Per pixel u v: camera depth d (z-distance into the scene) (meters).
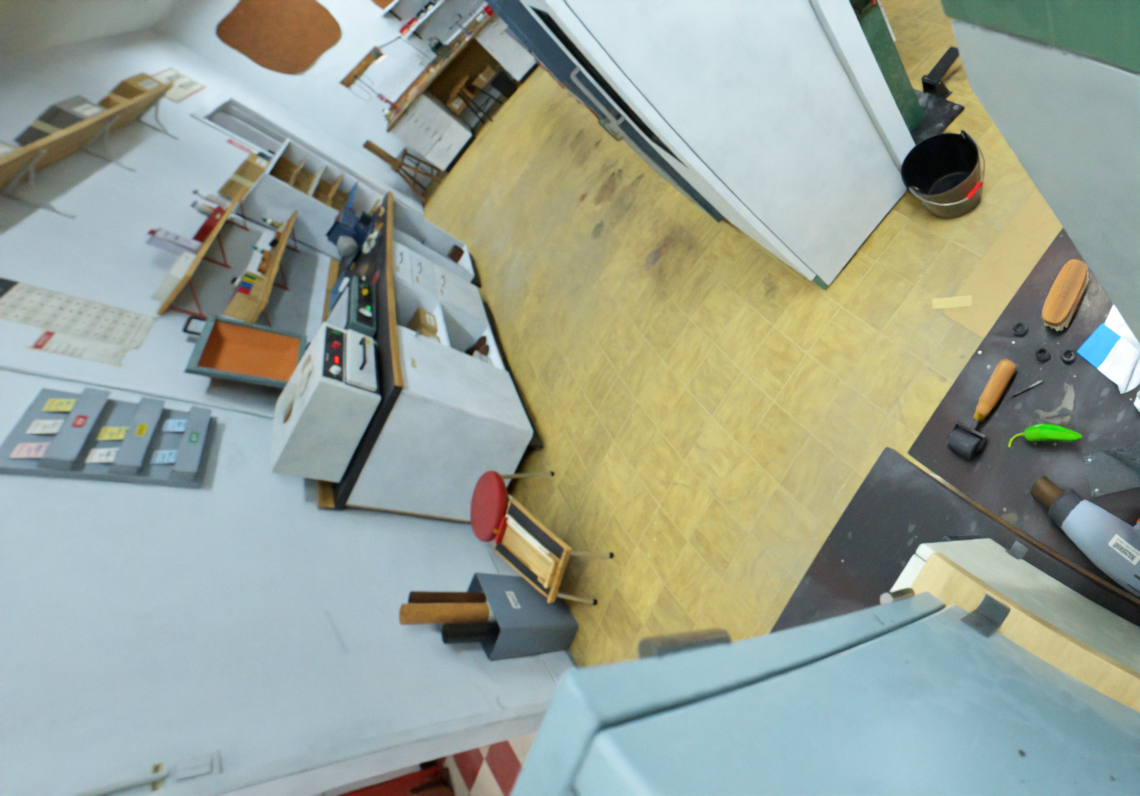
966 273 1.962
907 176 1.954
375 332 0.977
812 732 0.121
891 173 1.979
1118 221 0.337
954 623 0.308
